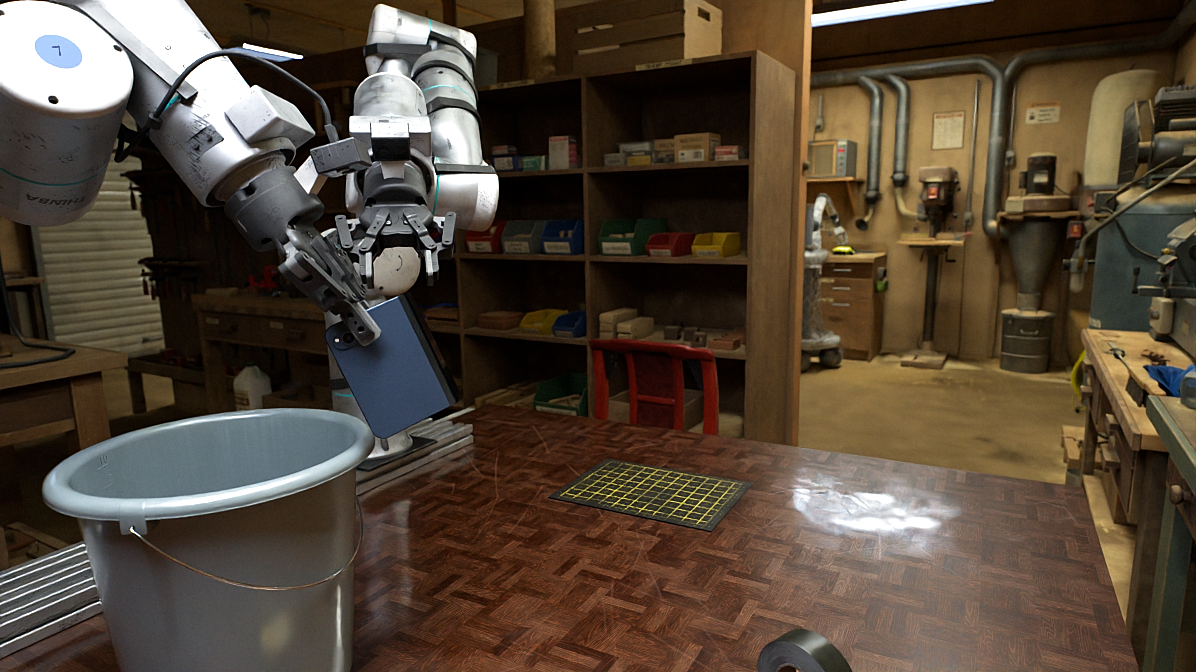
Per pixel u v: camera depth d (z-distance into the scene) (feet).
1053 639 2.675
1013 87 18.135
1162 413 4.556
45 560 3.180
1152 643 4.967
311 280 2.042
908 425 13.604
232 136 2.005
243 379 12.345
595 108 8.254
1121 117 15.638
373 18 4.018
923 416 14.163
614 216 8.831
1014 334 17.554
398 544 3.545
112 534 1.964
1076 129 17.619
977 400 15.234
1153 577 5.575
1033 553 3.332
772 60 7.457
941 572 3.176
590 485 4.236
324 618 2.280
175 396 16.181
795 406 9.039
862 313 18.932
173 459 2.587
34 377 6.642
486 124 9.656
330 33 21.155
